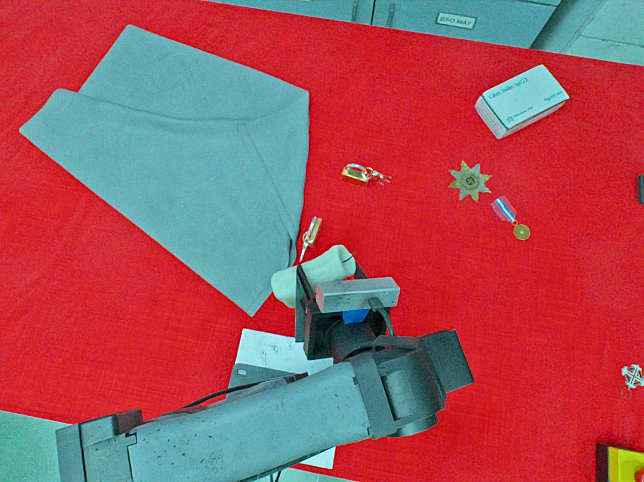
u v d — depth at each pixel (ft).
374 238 2.478
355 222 2.506
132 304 2.358
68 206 2.525
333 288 1.445
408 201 2.547
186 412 1.326
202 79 2.782
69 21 2.922
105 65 2.810
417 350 1.156
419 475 2.118
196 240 2.461
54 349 2.285
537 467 2.132
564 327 2.335
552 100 2.590
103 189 2.551
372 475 2.117
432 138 2.673
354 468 2.126
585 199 2.558
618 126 2.706
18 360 2.268
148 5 2.966
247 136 2.615
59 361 2.267
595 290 2.396
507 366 2.273
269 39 2.887
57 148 2.629
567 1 3.424
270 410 0.993
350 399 1.032
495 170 2.610
